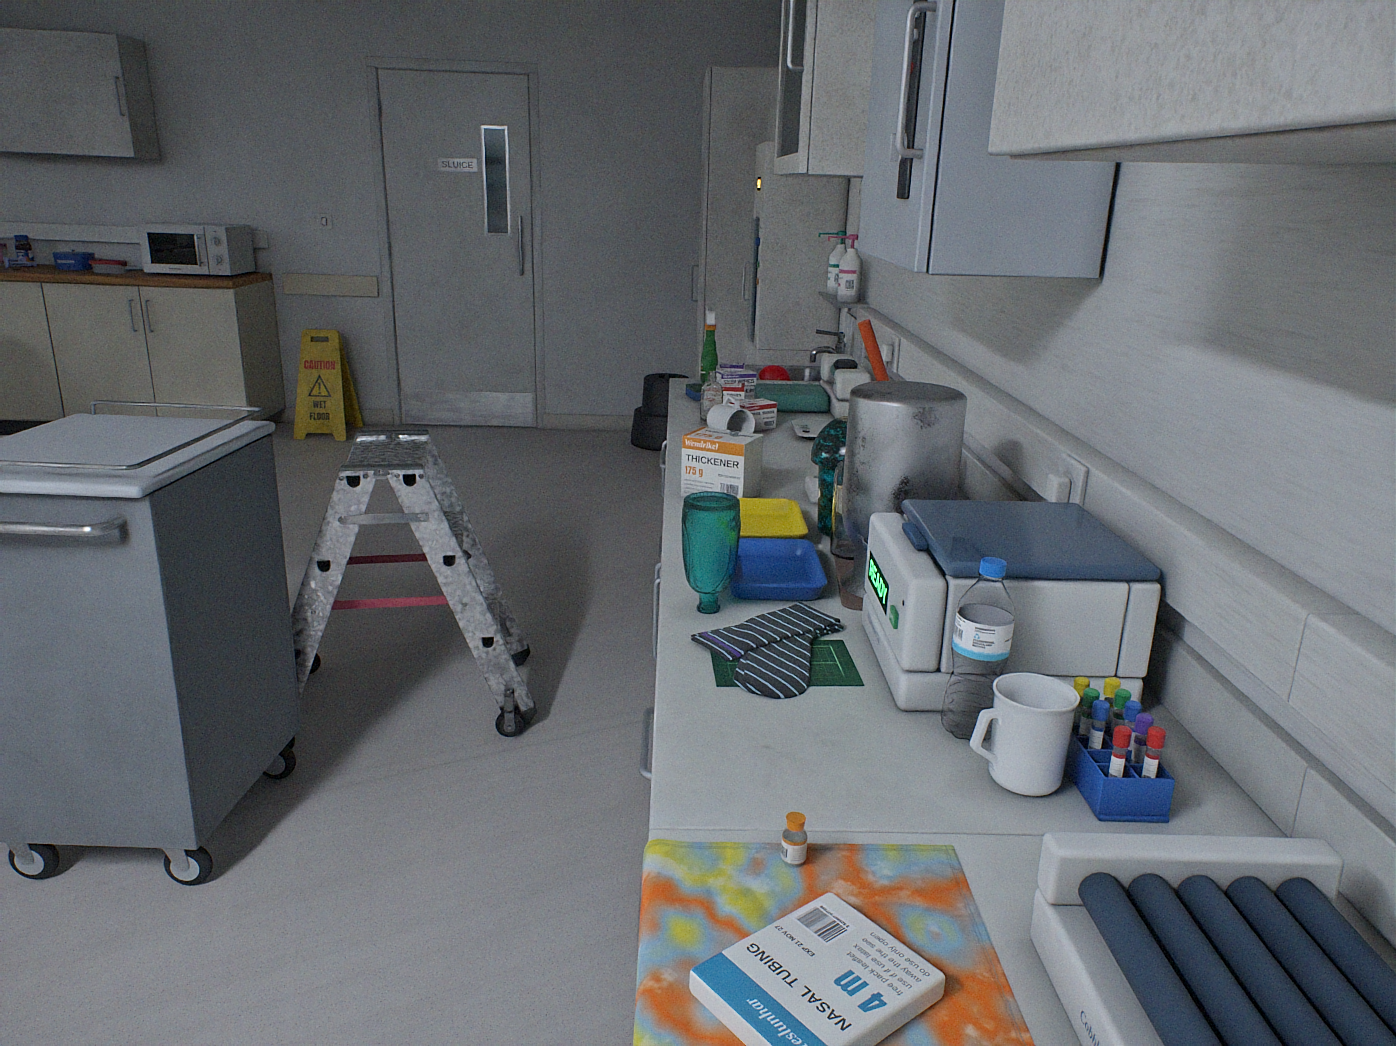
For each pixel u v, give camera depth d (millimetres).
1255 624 1002
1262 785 1040
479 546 3170
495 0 5781
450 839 2457
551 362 6396
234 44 5830
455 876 2329
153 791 2165
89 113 5641
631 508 4983
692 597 1529
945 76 1399
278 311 6275
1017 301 1861
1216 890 786
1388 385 902
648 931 843
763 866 929
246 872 2329
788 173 2627
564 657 3404
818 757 1109
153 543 1995
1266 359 1083
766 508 1917
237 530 2310
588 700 3126
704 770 1079
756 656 1323
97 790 2170
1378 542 910
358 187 6066
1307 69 468
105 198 6066
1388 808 894
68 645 2071
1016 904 892
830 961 786
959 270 1474
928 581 1160
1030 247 1466
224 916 2193
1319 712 904
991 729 1064
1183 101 579
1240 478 1125
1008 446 1735
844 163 2384
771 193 3709
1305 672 924
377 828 2492
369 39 5831
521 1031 1916
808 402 2792
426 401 6472
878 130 1768
